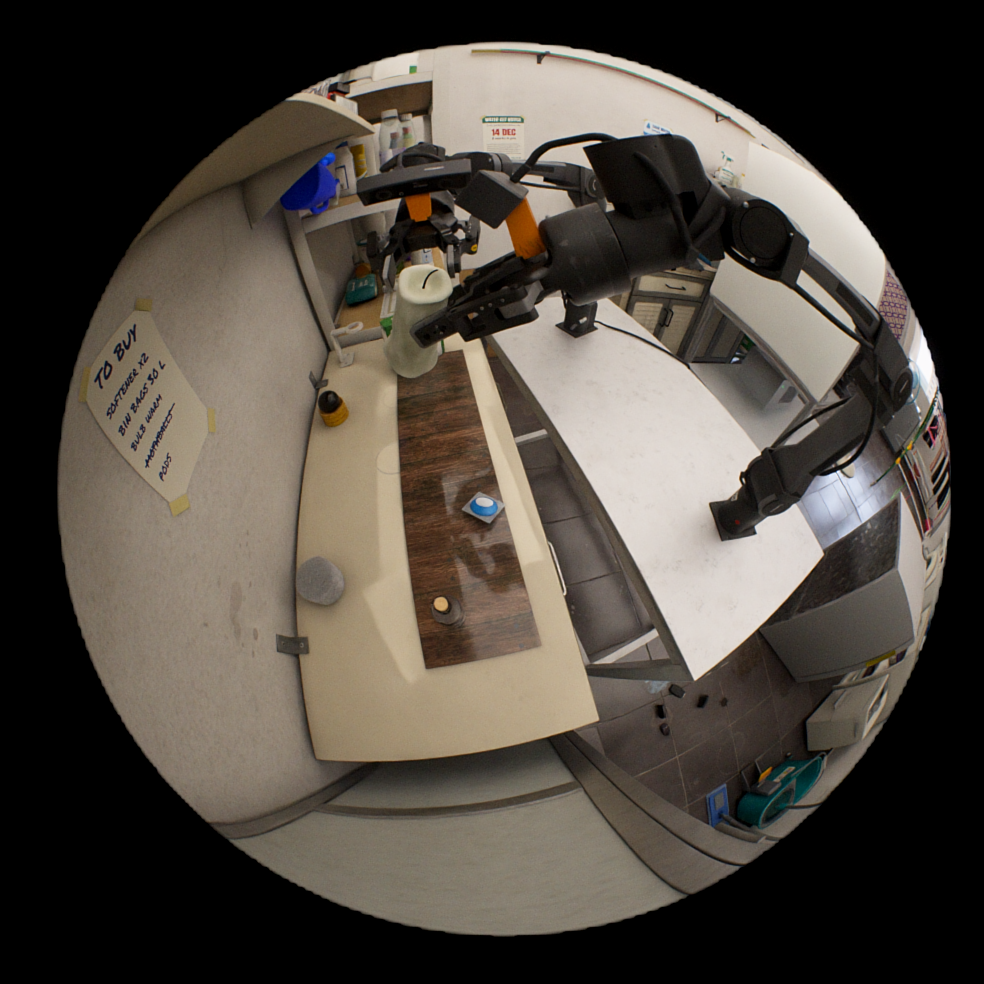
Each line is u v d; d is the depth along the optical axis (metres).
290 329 0.557
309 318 0.664
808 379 0.916
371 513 0.523
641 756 0.898
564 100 0.689
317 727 0.334
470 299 0.203
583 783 0.257
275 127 0.066
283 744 0.270
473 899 0.073
